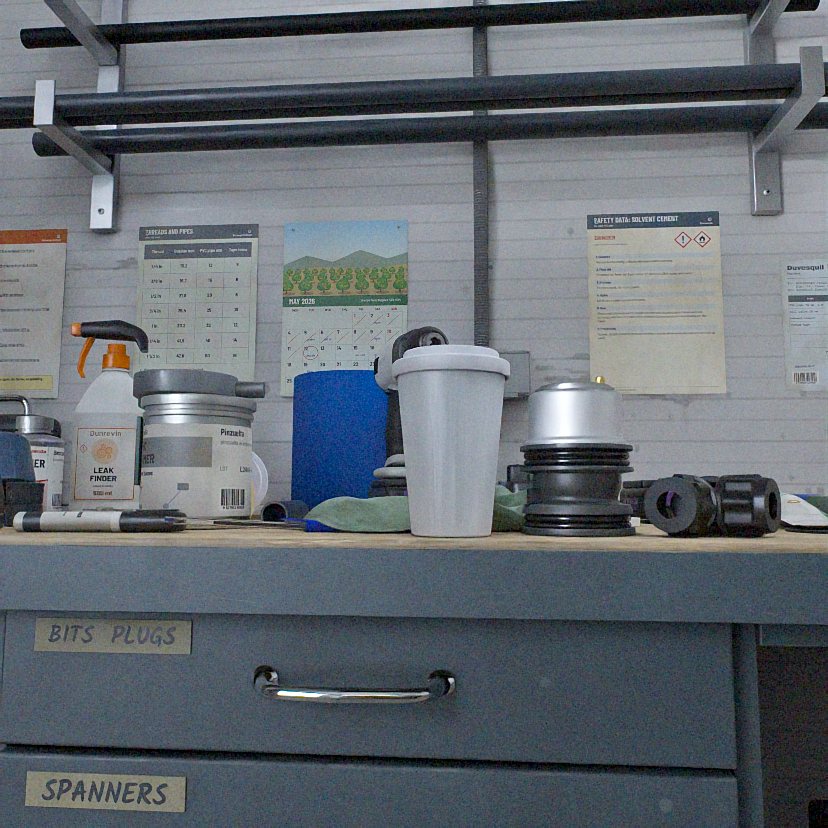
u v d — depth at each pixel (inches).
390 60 51.90
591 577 20.18
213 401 26.50
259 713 21.81
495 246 49.81
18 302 52.15
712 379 47.56
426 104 44.64
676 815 20.55
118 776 21.89
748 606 19.76
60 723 22.27
